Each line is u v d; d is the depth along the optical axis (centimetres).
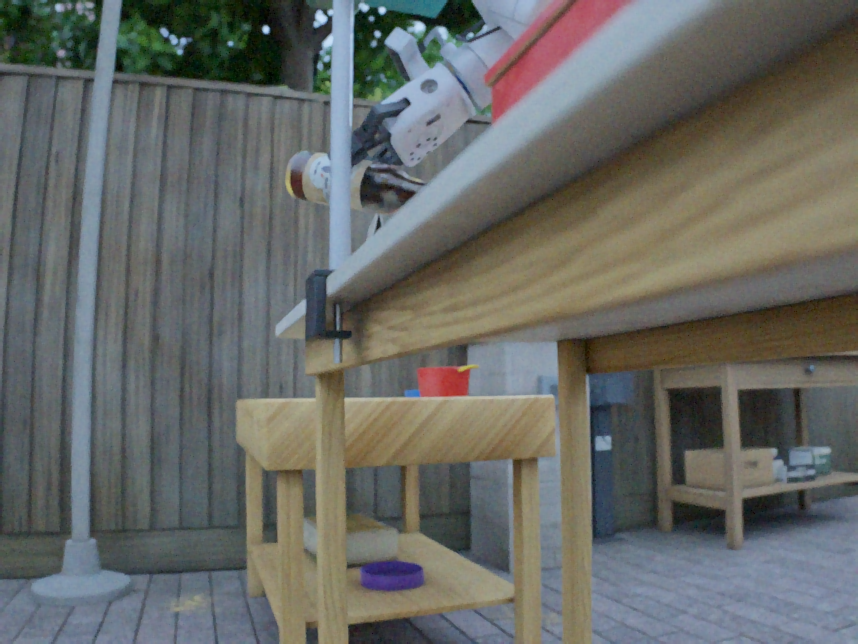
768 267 20.0
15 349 209.1
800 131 18.3
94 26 473.0
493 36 73.0
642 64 19.7
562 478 115.9
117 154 227.6
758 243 19.9
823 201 17.5
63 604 175.0
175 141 235.0
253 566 191.6
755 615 160.3
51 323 213.8
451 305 44.8
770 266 19.8
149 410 220.7
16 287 211.5
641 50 19.3
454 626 166.4
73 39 467.1
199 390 227.5
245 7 518.4
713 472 253.6
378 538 168.2
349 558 164.2
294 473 121.5
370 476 243.6
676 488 264.9
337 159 69.9
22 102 217.7
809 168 18.0
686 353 92.5
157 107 233.9
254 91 246.1
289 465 118.6
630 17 19.7
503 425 133.5
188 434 224.7
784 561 210.5
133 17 441.6
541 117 25.2
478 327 40.5
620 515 278.0
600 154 27.5
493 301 38.5
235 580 209.6
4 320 208.3
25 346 209.9
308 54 520.1
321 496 98.8
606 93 21.7
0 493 202.3
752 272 20.8
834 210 17.2
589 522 113.2
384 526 174.4
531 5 62.9
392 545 169.8
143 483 217.3
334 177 69.7
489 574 156.1
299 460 119.4
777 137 19.1
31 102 219.6
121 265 223.5
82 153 223.8
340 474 100.1
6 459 204.1
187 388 226.6
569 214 30.8
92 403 215.8
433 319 48.1
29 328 210.9
